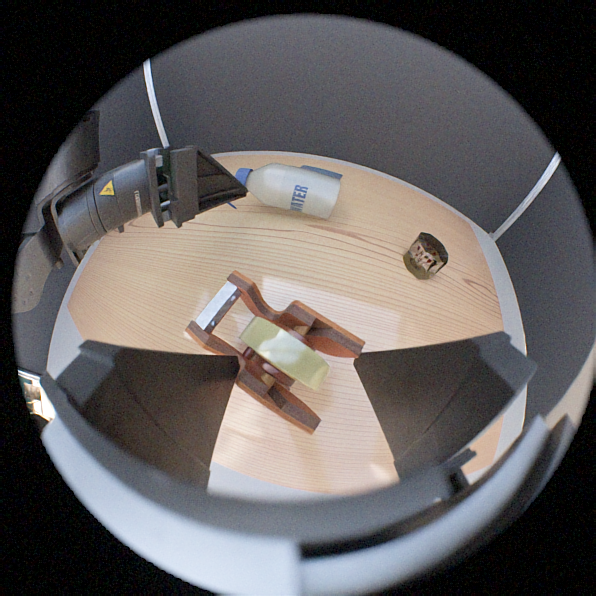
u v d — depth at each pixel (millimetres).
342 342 101
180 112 222
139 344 167
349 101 221
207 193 131
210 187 128
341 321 202
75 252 50
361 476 131
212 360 72
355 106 232
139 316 182
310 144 383
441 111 138
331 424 157
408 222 297
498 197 245
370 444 148
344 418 160
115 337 163
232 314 196
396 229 281
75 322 151
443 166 290
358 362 109
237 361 108
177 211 104
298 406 88
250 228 252
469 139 162
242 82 170
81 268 209
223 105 243
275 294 210
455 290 240
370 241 259
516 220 239
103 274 204
